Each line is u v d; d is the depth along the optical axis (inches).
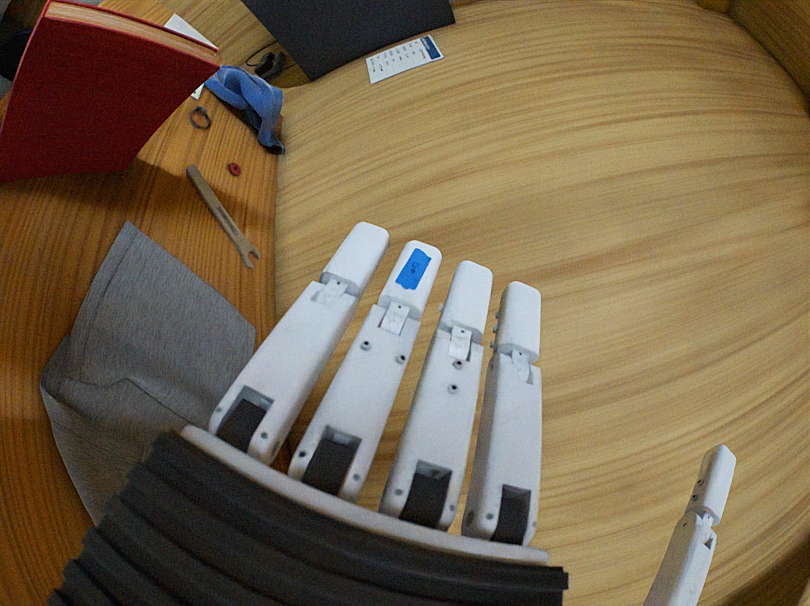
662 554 8.64
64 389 6.12
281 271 21.20
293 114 25.71
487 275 3.98
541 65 17.09
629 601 8.35
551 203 15.25
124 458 7.60
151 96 6.70
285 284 20.79
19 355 4.49
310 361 2.65
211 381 13.64
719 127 10.97
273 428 2.13
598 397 12.57
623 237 13.41
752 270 9.58
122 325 9.42
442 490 2.15
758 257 9.40
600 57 15.37
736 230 10.32
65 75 2.87
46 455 4.52
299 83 27.21
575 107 15.59
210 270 15.42
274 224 22.38
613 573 9.55
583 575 10.23
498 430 2.60
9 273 4.29
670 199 12.48
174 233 13.17
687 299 11.44
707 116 11.43
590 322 13.44
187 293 13.40
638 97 13.88
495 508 2.03
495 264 15.81
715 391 9.83
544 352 14.04
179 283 12.98
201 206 15.30
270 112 19.02
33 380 4.91
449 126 18.67
